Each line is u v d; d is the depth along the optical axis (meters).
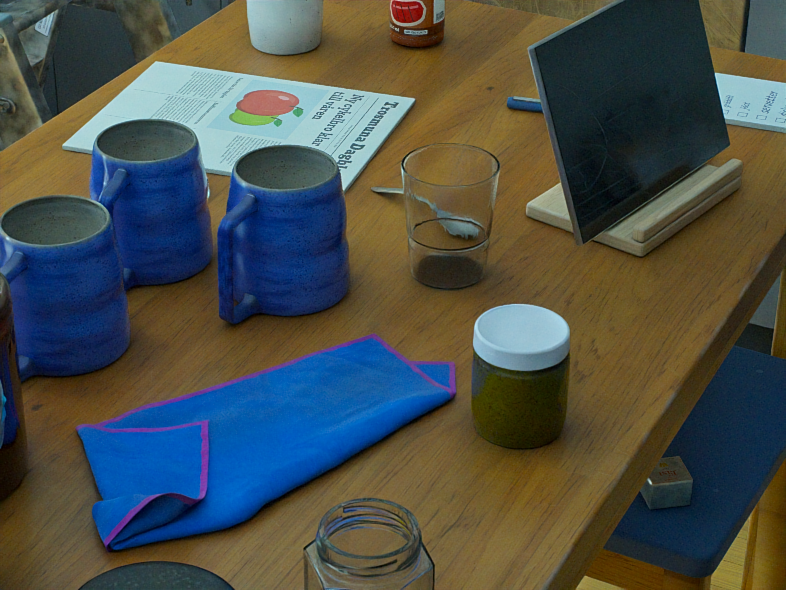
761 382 1.961
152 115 1.819
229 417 1.364
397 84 1.899
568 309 1.517
